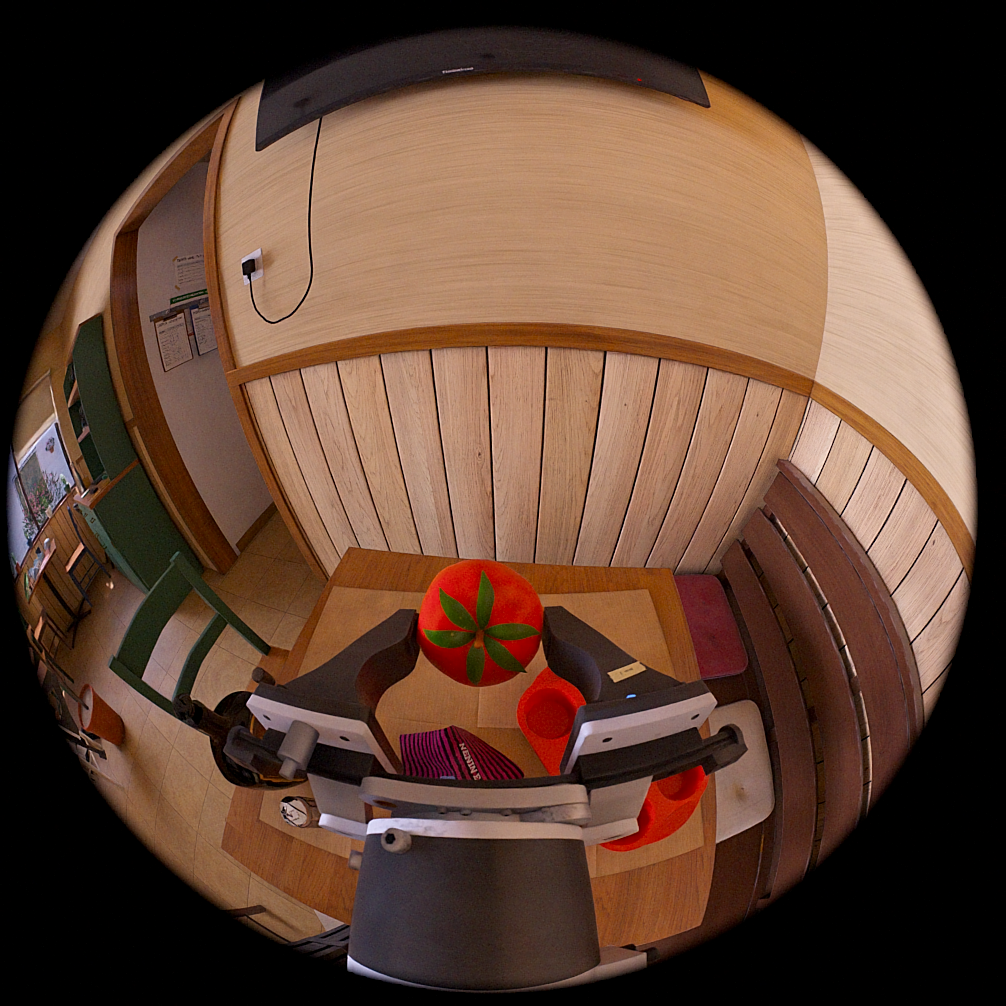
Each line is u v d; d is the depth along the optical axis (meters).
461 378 0.632
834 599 0.357
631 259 0.422
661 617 0.471
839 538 0.361
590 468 0.730
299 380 0.663
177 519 1.226
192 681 0.418
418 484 0.828
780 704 0.409
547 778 0.064
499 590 0.118
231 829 0.147
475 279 0.495
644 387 0.583
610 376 0.583
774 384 0.480
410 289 0.516
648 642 0.432
